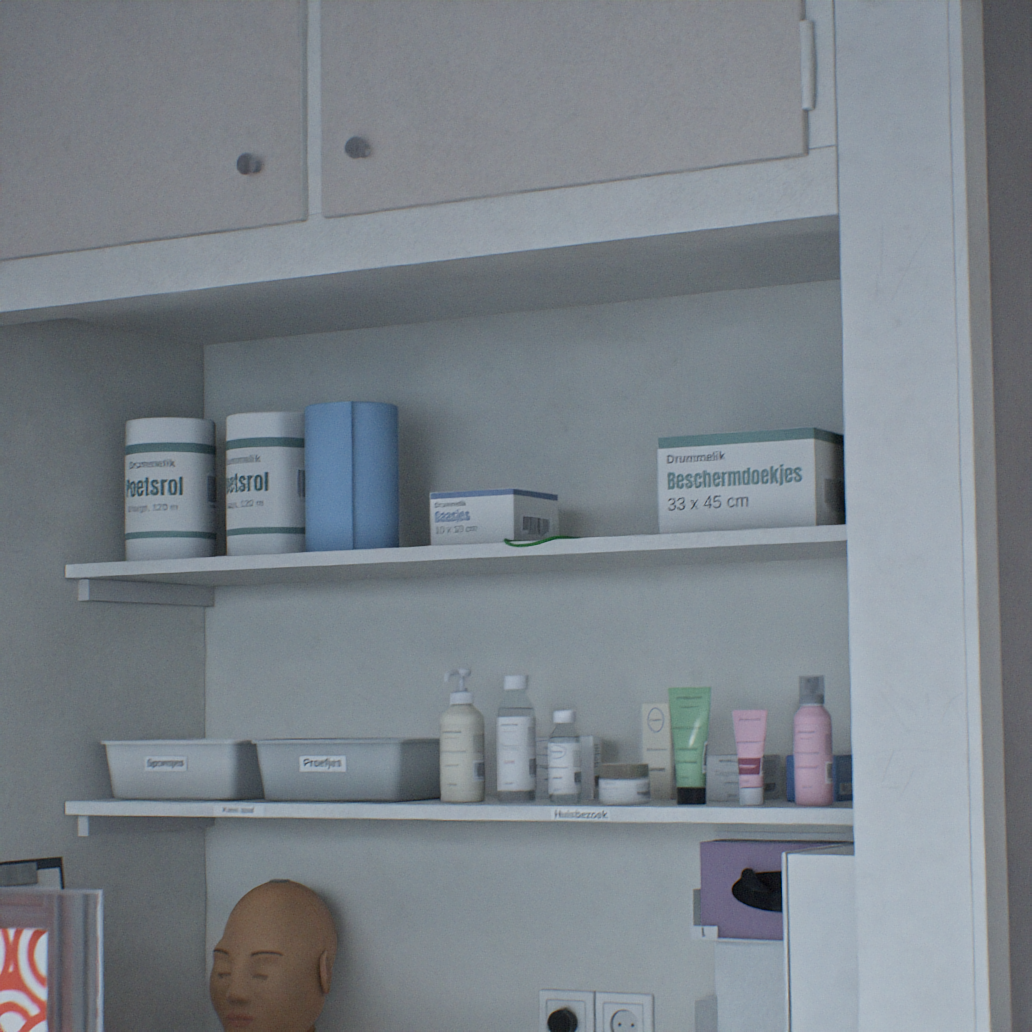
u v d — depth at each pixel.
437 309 3.350
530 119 2.645
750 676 3.182
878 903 2.412
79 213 2.945
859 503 2.448
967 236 2.411
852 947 2.557
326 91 2.779
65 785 3.324
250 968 3.277
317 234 2.791
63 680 3.331
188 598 3.553
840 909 2.566
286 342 3.576
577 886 3.287
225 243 2.854
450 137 2.693
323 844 3.490
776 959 3.133
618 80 2.595
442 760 3.097
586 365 3.329
